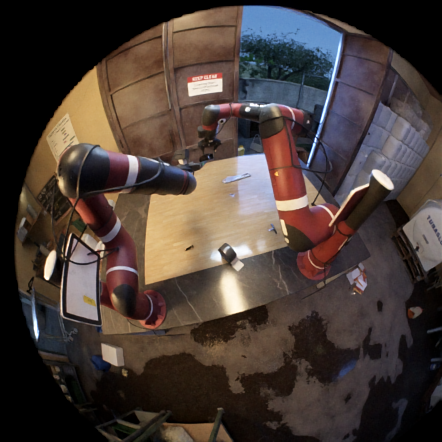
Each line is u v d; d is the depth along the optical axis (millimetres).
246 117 538
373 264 1844
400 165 1554
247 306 708
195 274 765
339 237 537
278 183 415
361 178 1826
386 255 1937
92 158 118
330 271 815
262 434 774
